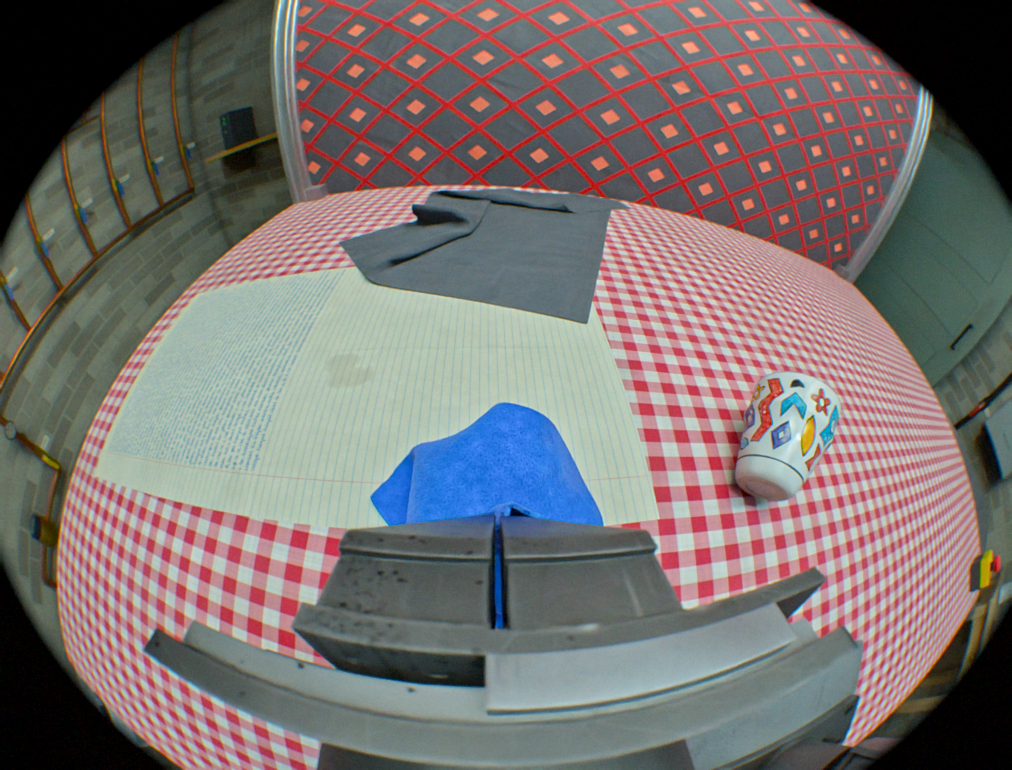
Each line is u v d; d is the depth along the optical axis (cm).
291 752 6.0
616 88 34.4
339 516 17.7
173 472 17.0
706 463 21.8
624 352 28.0
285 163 42.8
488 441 15.3
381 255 35.7
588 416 23.6
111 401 19.5
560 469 16.2
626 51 25.7
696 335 30.8
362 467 19.8
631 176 52.9
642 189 55.3
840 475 21.5
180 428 19.4
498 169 53.6
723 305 35.5
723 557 17.4
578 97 37.5
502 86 35.9
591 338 28.7
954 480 20.5
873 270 90.8
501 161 51.9
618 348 28.3
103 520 12.0
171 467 17.2
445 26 21.4
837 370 31.2
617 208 53.7
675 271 39.2
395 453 20.7
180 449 18.3
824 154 32.6
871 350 37.3
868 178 31.3
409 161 50.8
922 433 26.3
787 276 47.6
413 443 21.2
